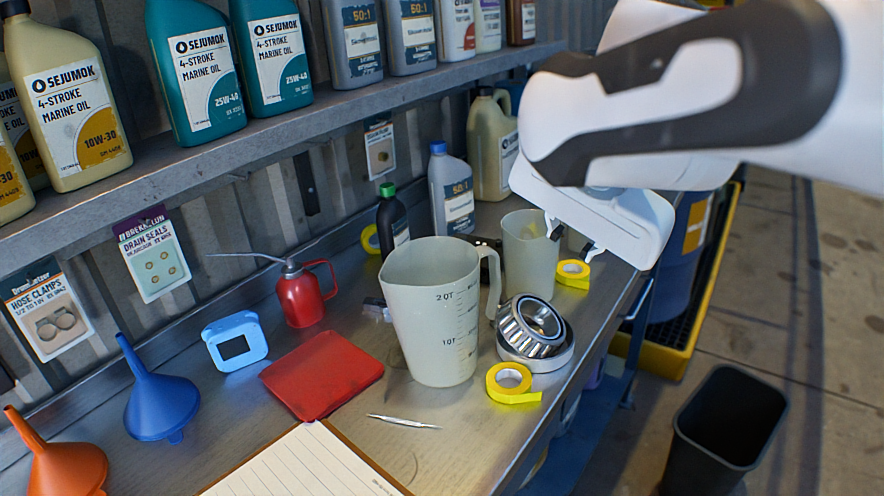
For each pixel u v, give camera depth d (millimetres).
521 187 554
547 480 1257
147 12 489
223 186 843
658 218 454
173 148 591
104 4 595
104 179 508
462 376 684
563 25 1869
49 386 646
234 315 745
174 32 503
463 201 1034
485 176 1200
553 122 290
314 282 829
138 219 670
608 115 238
